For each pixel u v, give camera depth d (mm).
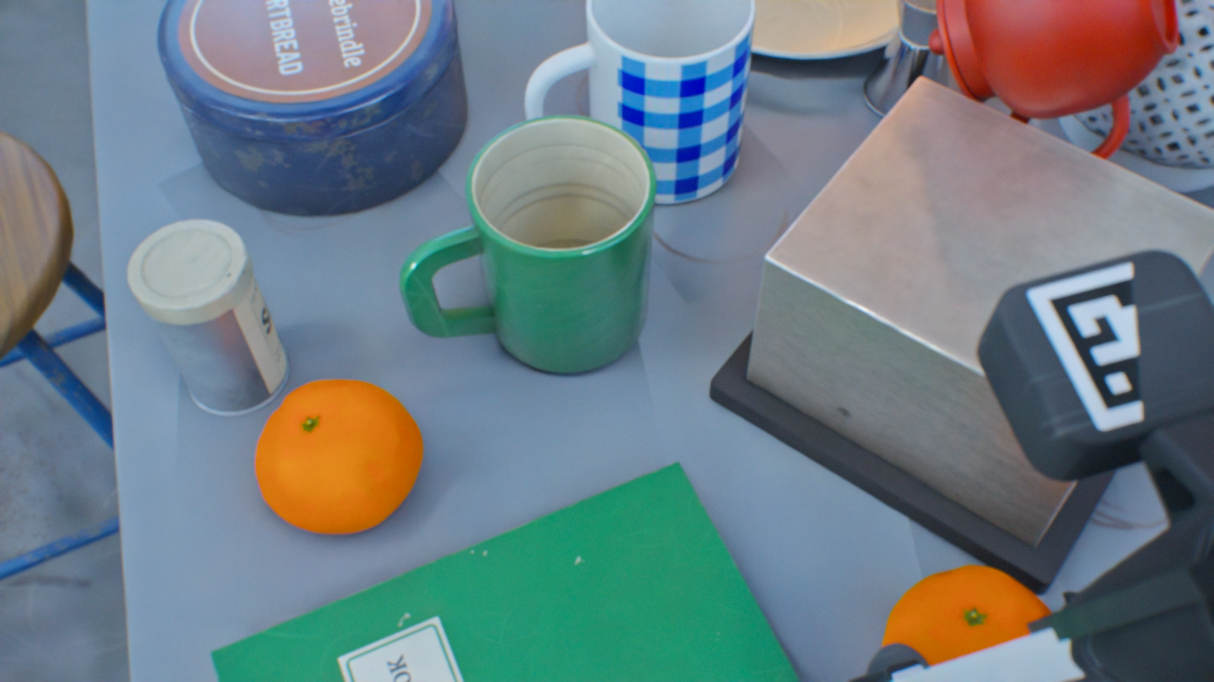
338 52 604
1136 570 280
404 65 599
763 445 554
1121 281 306
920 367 474
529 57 705
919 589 476
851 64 698
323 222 634
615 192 566
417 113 611
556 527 519
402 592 503
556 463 550
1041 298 304
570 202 584
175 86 598
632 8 623
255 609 512
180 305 497
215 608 513
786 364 531
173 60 602
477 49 709
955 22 517
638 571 507
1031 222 496
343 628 494
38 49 1812
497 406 568
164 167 658
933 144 522
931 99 537
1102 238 491
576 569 507
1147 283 305
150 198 645
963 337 464
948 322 468
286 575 521
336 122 584
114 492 1384
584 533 517
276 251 623
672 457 551
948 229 494
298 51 604
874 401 509
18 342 965
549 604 499
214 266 510
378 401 515
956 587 468
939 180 510
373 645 489
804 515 534
